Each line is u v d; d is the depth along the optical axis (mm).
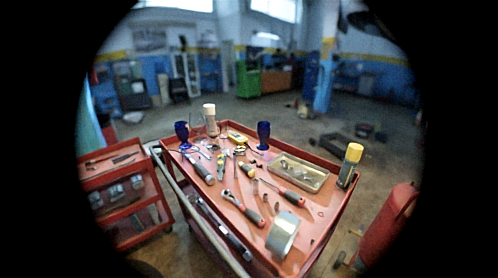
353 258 857
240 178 650
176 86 4679
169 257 1007
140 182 1085
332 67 3608
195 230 1104
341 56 6967
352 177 557
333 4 2969
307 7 7141
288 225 343
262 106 4706
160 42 4711
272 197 558
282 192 555
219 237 742
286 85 6956
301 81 8216
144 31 4255
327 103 4083
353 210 1368
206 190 588
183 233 1190
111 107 4366
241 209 493
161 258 992
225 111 4240
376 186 1631
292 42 7165
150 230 1074
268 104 4924
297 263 356
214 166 724
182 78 4690
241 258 652
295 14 6793
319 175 660
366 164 2018
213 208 492
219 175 649
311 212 496
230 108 4511
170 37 4877
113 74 4108
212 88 6694
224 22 5495
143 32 4247
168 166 953
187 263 981
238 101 5302
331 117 3737
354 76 6385
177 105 4890
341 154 2037
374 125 3257
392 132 3000
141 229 1042
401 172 1818
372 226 811
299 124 3355
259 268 613
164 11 4413
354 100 5687
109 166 862
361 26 1866
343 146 2315
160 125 3334
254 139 975
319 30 7246
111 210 859
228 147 884
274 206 504
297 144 2546
